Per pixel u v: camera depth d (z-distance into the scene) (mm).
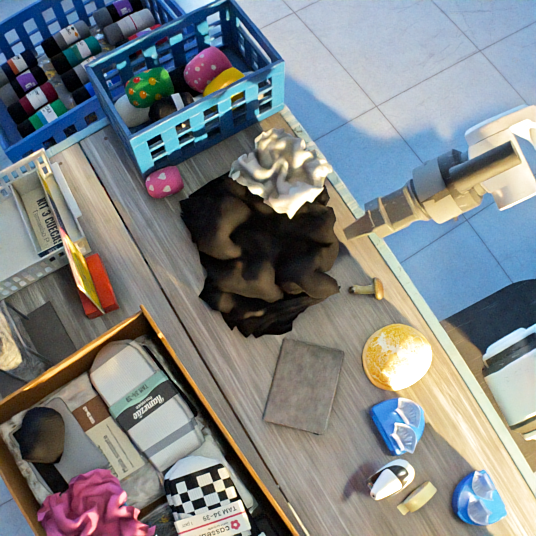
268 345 1134
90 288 1098
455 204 883
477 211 1876
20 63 1439
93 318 1163
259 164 1133
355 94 2011
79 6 1498
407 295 1144
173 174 1194
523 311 1610
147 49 1180
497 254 1834
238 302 1135
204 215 1161
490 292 1804
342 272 1163
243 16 1145
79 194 1238
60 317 1171
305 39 2084
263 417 1089
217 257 1139
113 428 1001
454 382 1094
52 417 956
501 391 1132
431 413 1082
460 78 2011
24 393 998
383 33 2076
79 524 915
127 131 1088
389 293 1146
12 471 995
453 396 1087
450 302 1803
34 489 993
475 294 1805
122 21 1450
